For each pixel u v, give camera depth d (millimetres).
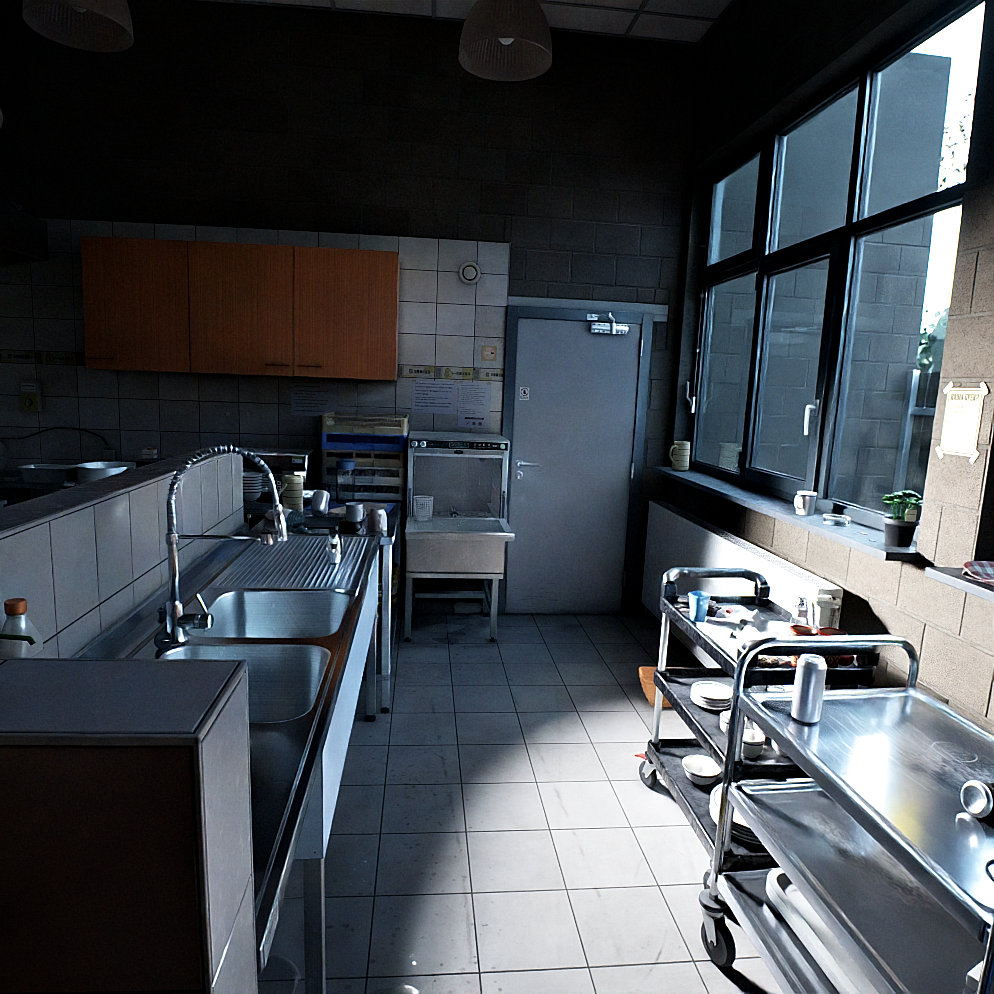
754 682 1937
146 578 1944
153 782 582
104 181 4097
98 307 3899
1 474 4297
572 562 4766
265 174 4180
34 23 2795
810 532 2968
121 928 602
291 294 3991
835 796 1364
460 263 4372
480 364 4489
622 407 4620
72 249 4134
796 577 2732
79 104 4012
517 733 3132
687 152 4401
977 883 1093
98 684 665
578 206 4391
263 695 1789
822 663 1612
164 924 605
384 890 2116
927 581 2258
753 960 1894
